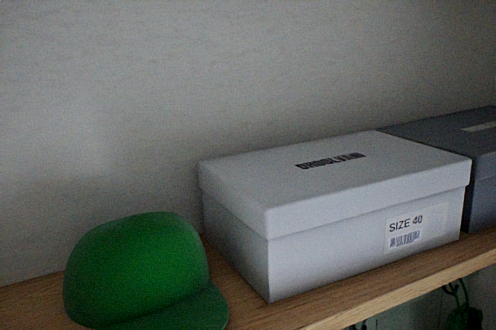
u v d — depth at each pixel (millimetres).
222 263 637
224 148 709
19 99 558
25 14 538
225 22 657
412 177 589
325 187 557
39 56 556
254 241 549
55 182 603
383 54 812
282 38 708
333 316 521
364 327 866
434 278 594
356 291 563
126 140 633
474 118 853
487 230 698
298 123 763
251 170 625
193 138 680
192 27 636
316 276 566
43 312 546
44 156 588
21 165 578
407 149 688
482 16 908
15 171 577
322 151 695
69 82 580
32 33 546
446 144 705
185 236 531
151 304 500
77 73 581
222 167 642
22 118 565
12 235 595
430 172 602
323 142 740
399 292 567
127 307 495
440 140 726
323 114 783
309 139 783
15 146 569
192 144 682
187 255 523
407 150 684
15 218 591
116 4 582
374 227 588
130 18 594
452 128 792
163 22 616
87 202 630
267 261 528
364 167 620
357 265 593
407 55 840
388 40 809
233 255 615
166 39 623
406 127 810
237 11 661
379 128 808
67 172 607
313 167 627
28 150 577
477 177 656
